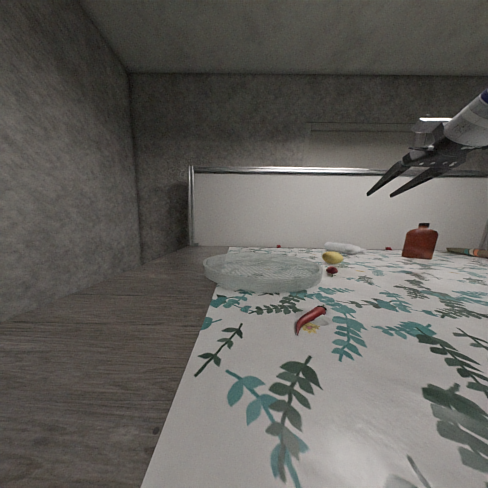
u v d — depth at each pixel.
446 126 0.280
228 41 0.824
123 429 0.100
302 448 0.093
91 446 0.092
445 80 0.987
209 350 0.164
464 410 0.114
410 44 0.822
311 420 0.106
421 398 0.122
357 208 0.990
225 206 0.998
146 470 0.084
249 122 1.044
